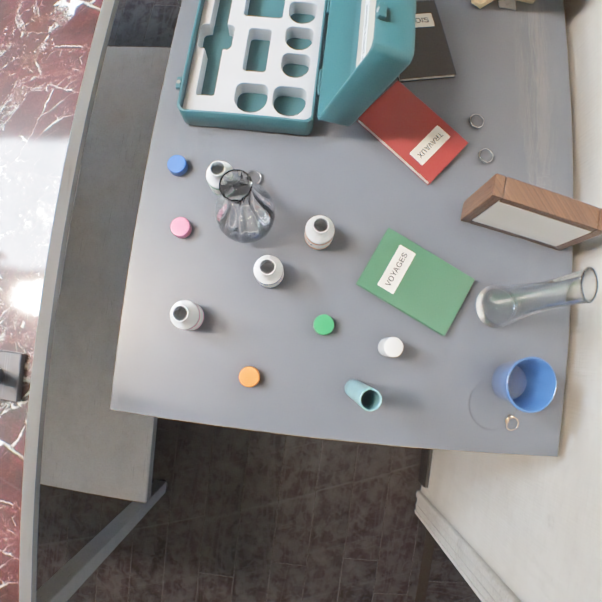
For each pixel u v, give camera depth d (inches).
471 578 35.00
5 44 24.01
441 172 27.08
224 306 26.28
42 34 24.05
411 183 27.01
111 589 52.67
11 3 24.32
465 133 27.35
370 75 20.05
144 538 53.40
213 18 27.34
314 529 53.56
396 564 53.07
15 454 21.67
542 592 25.27
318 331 25.50
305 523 53.65
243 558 53.20
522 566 28.30
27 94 23.65
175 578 52.88
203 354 26.00
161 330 26.14
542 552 26.34
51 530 53.41
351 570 53.00
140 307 26.27
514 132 27.37
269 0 28.15
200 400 25.74
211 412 25.68
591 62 26.69
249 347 26.04
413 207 26.86
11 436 21.76
